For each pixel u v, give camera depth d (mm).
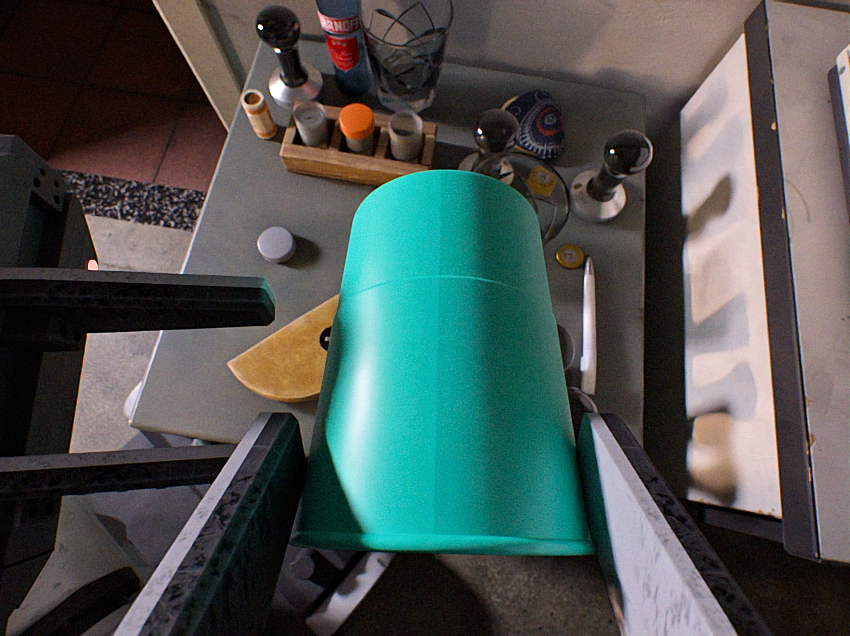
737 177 407
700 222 455
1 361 116
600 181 429
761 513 319
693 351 432
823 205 339
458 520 82
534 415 97
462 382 95
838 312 314
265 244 426
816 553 267
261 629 81
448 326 101
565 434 104
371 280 116
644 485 80
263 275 428
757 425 336
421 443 89
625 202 471
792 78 375
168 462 103
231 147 468
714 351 400
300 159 438
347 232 446
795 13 398
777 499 308
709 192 447
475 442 89
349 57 444
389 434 91
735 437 357
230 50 567
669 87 521
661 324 500
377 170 437
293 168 455
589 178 457
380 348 102
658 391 483
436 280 108
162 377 396
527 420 96
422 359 98
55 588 358
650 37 466
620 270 448
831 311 314
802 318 311
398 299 107
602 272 446
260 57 505
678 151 523
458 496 84
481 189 125
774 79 374
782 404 309
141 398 390
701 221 453
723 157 433
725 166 427
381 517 84
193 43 550
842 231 333
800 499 283
